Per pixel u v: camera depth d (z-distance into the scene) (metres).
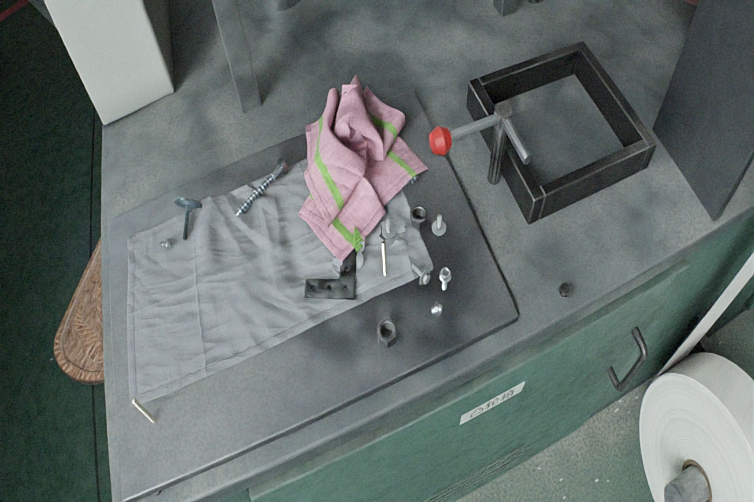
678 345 1.053
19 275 1.638
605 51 0.751
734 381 0.824
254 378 0.532
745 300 1.169
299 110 0.728
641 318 0.708
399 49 0.775
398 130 0.661
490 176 0.635
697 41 0.543
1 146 1.973
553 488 1.219
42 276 1.627
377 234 0.602
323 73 0.761
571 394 0.832
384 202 0.615
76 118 1.994
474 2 0.821
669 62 0.735
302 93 0.744
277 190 0.645
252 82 0.704
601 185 0.618
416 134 0.674
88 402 1.403
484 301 0.555
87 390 1.421
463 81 0.733
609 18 0.790
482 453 0.843
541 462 1.252
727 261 0.806
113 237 0.633
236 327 0.560
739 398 0.797
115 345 0.560
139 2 0.649
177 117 0.744
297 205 0.632
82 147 1.906
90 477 1.299
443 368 0.537
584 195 0.617
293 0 0.842
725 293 0.758
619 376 1.011
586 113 0.691
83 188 1.801
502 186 0.641
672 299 0.793
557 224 0.609
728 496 0.818
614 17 0.791
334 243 0.594
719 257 0.762
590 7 0.805
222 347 0.550
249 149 0.700
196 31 0.842
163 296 0.585
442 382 0.530
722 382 0.833
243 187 0.652
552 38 0.769
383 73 0.751
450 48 0.769
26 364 1.472
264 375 0.533
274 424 0.508
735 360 1.319
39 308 1.567
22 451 1.337
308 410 0.513
